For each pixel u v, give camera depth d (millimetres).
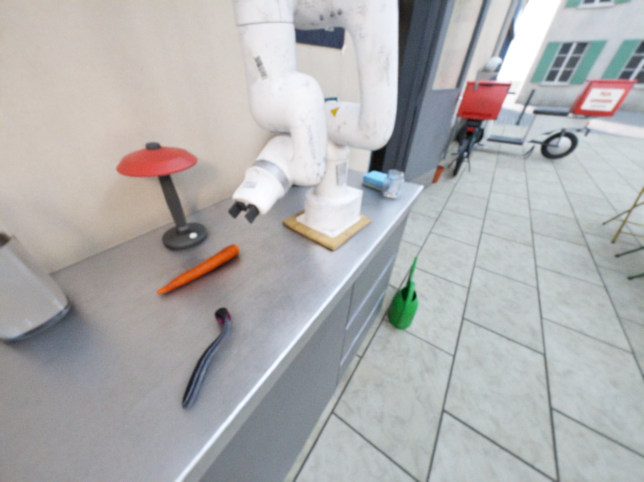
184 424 280
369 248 565
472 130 2918
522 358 1275
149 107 519
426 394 1122
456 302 1579
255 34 303
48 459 253
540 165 4019
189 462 253
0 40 345
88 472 245
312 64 881
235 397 303
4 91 363
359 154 1498
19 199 413
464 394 1126
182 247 549
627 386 1167
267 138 828
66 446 262
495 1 3536
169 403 297
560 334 1396
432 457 940
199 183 679
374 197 795
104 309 410
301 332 381
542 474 906
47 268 475
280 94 335
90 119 451
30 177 415
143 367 332
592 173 3735
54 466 248
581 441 989
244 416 310
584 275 1814
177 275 480
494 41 5141
